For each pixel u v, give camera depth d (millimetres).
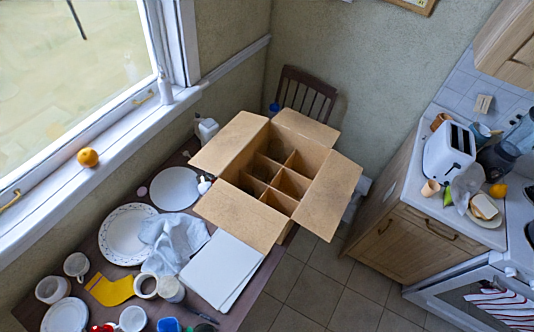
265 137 1142
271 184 1016
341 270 1709
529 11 652
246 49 1382
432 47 1105
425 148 1151
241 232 788
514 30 692
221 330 810
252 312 1505
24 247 717
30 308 773
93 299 816
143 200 1076
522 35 690
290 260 1728
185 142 1290
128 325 769
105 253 888
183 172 1173
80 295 818
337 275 1686
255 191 1075
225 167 916
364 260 1605
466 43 1014
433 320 1525
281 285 1621
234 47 1296
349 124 1695
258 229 796
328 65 1483
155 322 801
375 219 1286
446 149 947
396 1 1039
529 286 918
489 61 775
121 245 928
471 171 1045
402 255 1354
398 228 1230
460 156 923
